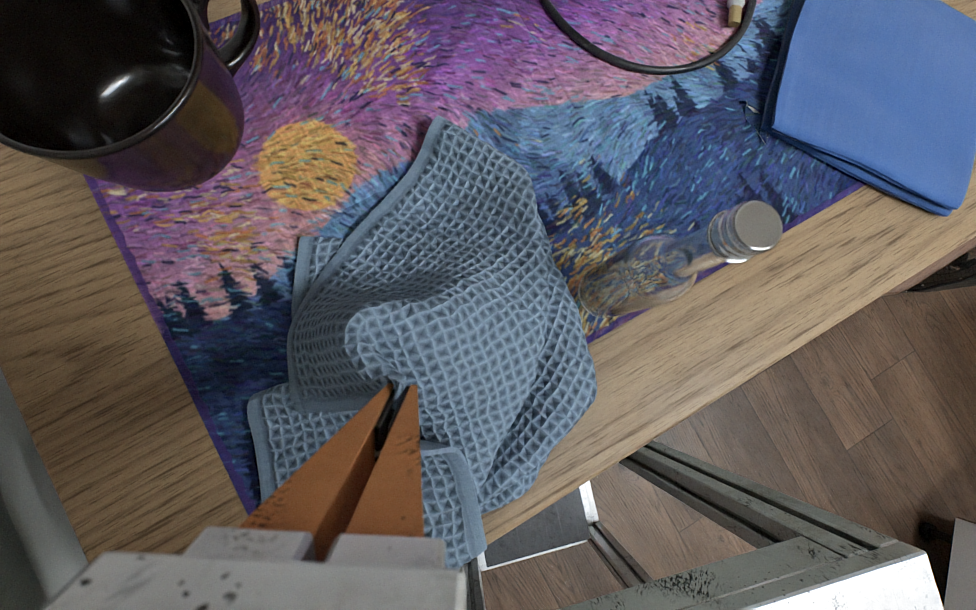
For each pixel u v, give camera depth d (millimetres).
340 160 272
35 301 243
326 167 270
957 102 308
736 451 1177
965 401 1270
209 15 276
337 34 283
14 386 236
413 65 285
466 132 266
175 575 70
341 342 181
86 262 249
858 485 1200
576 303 275
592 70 299
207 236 257
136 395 242
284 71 276
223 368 248
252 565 72
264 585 69
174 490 237
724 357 281
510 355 228
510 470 234
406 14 290
